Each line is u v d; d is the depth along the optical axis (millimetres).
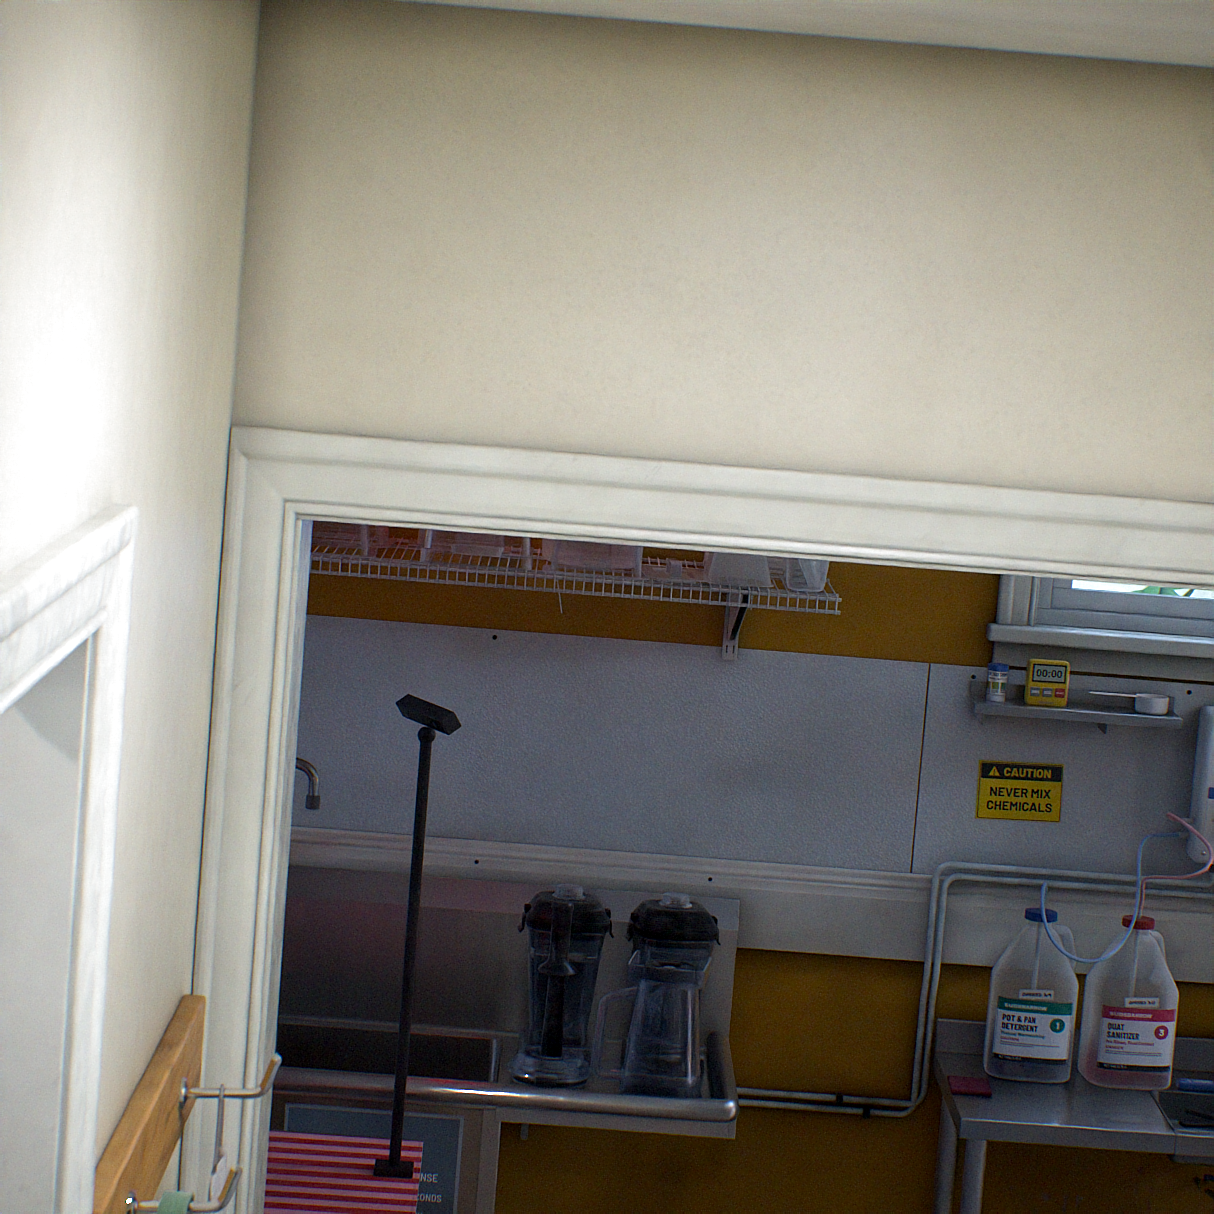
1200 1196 6429
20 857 2077
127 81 2044
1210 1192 6262
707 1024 6312
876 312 2826
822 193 2815
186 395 2483
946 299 2826
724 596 6293
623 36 2799
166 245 2295
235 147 2685
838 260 2821
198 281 2502
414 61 2799
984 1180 6420
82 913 2087
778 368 2830
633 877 6331
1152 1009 6186
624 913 6297
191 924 2822
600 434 2834
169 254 2316
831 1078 6395
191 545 2595
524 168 2810
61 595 1851
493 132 2806
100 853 2116
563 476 2822
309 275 2817
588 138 2808
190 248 2435
